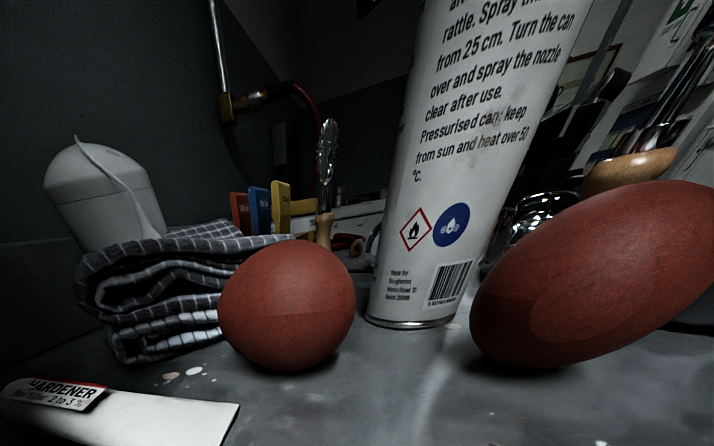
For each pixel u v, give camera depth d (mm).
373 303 164
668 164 98
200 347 184
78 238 164
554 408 86
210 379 141
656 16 1720
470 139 97
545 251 74
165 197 375
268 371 139
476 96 90
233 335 113
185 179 410
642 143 98
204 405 105
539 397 92
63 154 139
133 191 152
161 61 337
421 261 129
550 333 77
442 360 122
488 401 94
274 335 98
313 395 114
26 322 216
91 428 91
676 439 70
